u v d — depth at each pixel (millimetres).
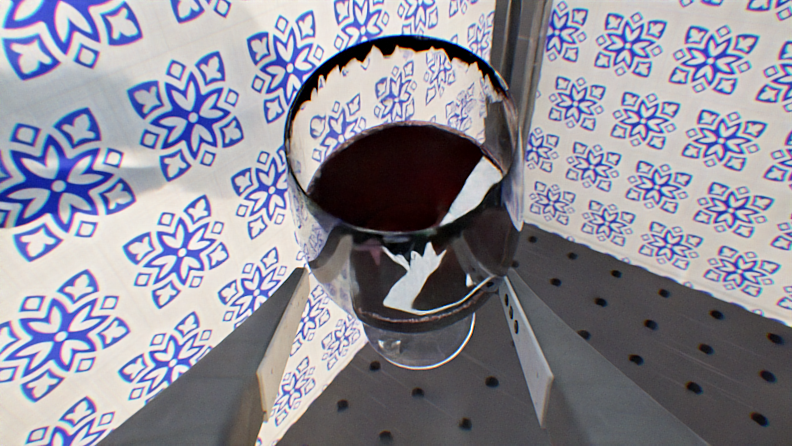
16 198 180
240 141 256
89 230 208
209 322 289
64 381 226
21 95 169
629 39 416
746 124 399
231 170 258
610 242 546
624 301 507
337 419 426
